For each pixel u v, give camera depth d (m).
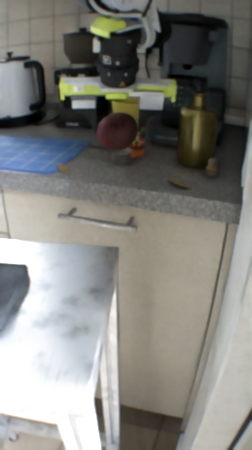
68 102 0.971
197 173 0.730
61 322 0.463
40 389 0.368
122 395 1.086
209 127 0.707
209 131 0.712
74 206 0.775
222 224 0.686
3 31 1.176
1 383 0.370
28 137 0.950
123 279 0.832
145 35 0.491
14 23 1.148
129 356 0.968
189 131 0.717
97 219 0.773
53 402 0.353
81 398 0.360
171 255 0.758
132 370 0.997
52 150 0.847
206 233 0.707
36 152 0.838
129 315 0.885
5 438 0.953
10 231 0.874
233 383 0.329
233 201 0.623
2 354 0.409
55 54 1.174
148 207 0.674
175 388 0.985
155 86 0.547
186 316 0.829
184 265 0.760
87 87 0.550
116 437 0.919
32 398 0.356
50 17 1.103
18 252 0.601
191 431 0.593
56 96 1.258
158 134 0.859
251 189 0.388
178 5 0.966
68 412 0.354
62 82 0.544
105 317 0.483
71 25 1.101
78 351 0.421
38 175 0.721
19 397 0.355
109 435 0.915
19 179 0.736
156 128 0.861
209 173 0.717
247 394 0.332
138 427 1.133
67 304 0.494
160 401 1.043
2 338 0.432
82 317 0.472
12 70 0.989
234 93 1.062
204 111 0.696
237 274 0.415
